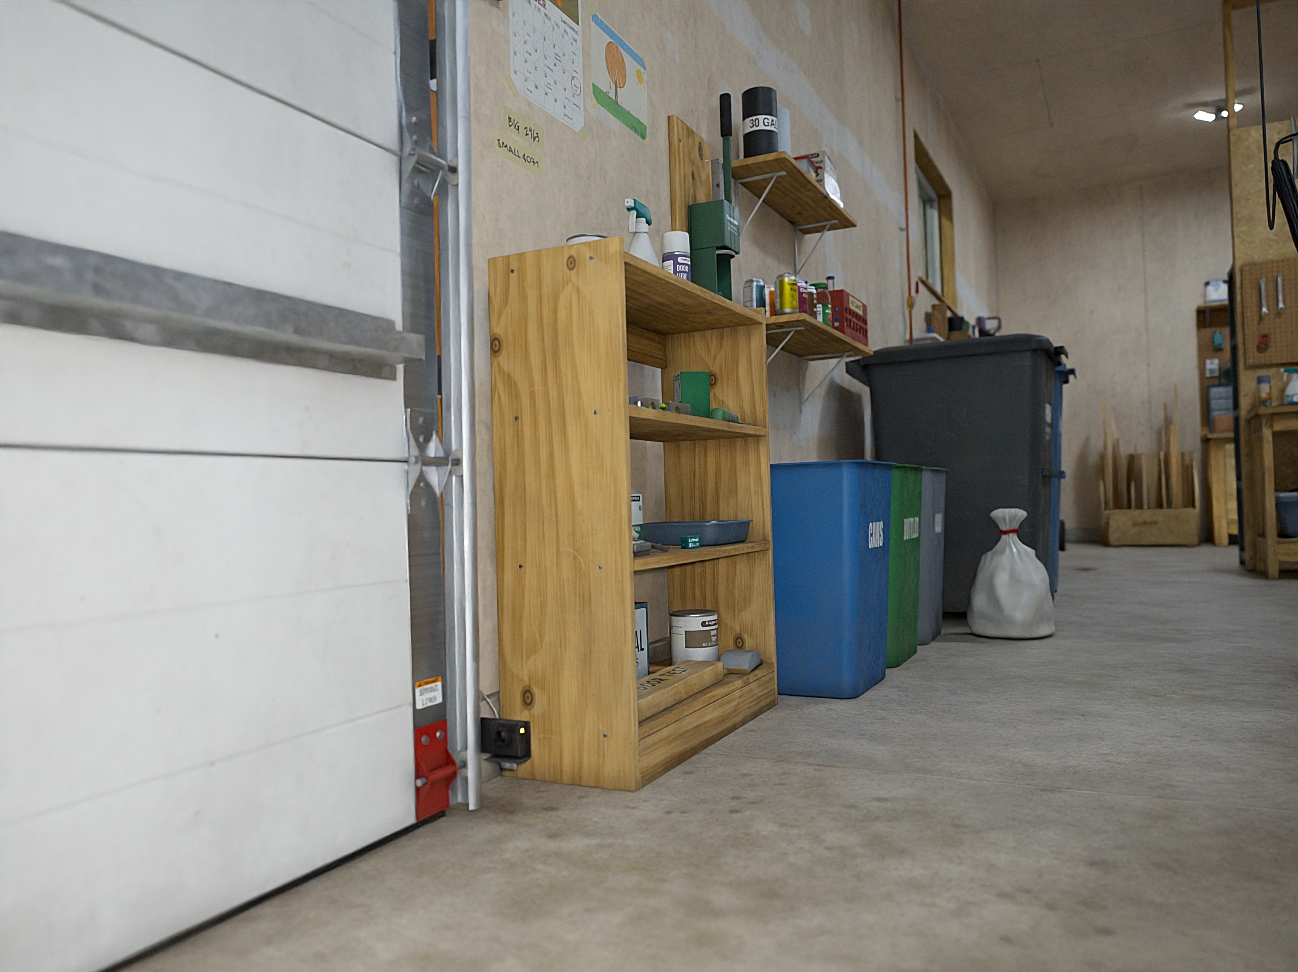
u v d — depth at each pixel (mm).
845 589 2238
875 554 2378
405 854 1325
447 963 1003
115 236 1021
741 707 2013
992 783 1568
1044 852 1261
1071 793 1504
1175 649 2813
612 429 1598
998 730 1917
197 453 1120
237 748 1135
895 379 3661
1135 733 1861
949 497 3591
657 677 1850
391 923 1104
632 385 2275
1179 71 6250
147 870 1026
